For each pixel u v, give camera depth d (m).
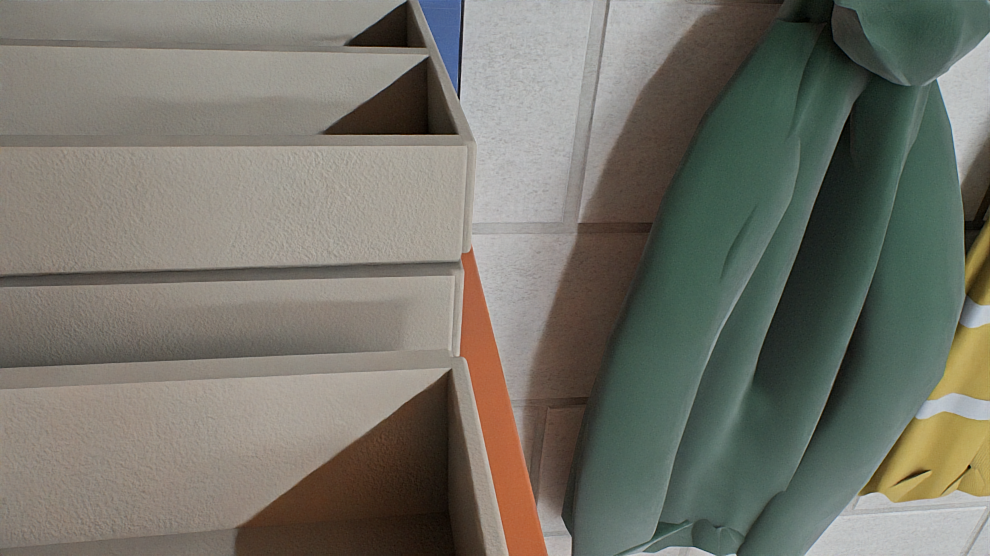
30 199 0.260
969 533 1.169
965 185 0.827
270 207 0.277
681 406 0.759
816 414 0.802
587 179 0.757
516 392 0.889
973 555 1.201
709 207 0.660
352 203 0.281
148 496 0.243
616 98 0.716
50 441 0.235
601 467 0.785
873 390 0.777
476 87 0.692
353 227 0.287
